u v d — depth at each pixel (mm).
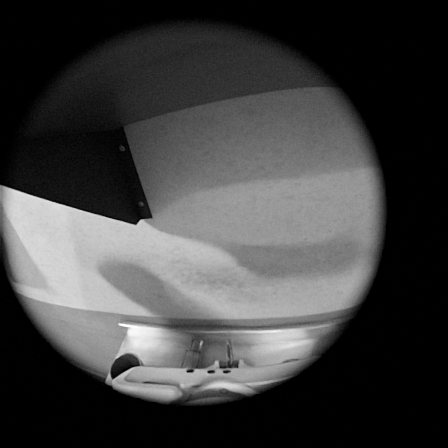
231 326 418
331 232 264
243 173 247
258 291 347
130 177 272
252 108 208
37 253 420
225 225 290
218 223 290
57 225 356
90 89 77
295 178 238
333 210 248
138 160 263
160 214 300
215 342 431
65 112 99
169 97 138
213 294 371
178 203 285
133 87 93
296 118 204
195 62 76
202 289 369
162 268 359
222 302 379
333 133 202
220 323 418
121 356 360
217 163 246
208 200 274
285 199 254
